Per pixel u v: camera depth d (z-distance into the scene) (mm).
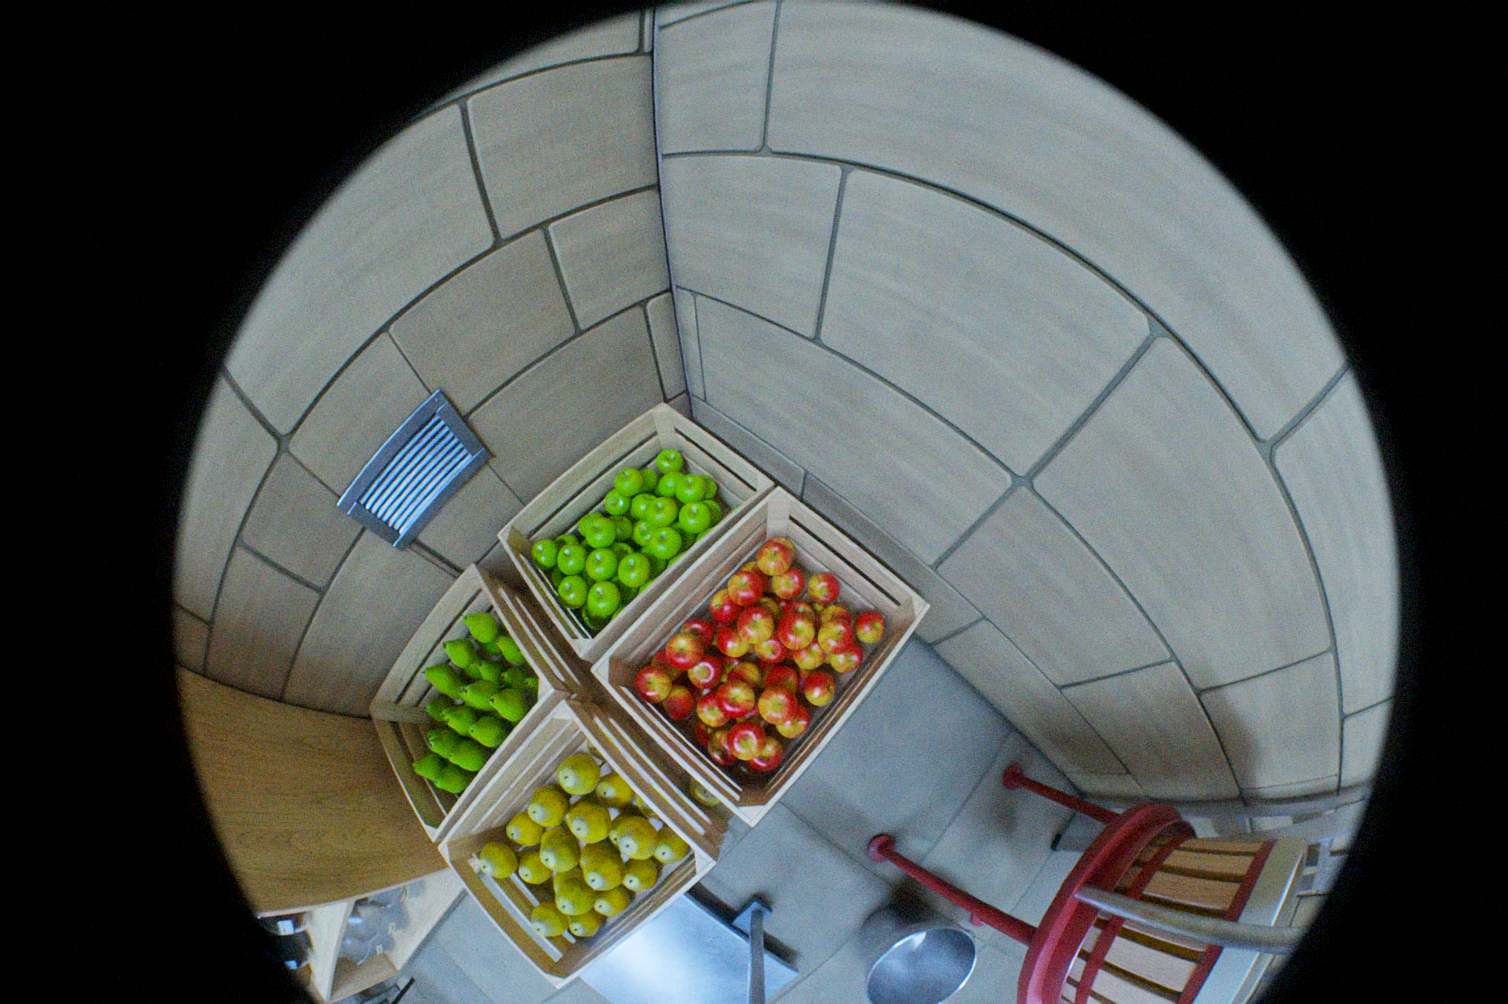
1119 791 713
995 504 516
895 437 559
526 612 749
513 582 818
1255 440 127
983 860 826
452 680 614
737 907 759
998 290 261
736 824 838
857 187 238
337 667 384
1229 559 225
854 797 879
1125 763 625
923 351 398
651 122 193
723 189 313
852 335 450
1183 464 228
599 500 910
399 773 448
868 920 753
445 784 498
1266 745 221
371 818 338
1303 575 116
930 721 955
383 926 331
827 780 890
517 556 644
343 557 334
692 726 763
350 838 247
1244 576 211
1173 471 245
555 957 624
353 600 386
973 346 343
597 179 255
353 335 148
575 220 304
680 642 654
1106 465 319
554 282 382
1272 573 166
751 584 697
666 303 597
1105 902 236
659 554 718
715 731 713
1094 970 188
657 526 753
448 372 348
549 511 718
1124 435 274
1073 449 344
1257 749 244
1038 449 384
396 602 500
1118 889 264
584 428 699
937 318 344
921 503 634
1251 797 264
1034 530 485
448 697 713
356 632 417
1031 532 492
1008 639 729
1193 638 329
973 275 265
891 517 727
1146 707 485
